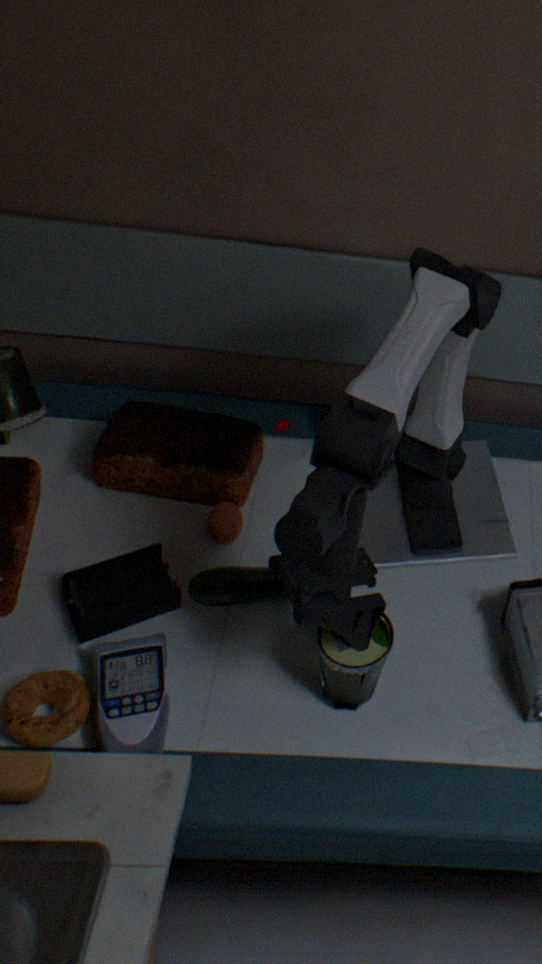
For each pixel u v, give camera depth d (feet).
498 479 5.848
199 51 5.049
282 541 4.139
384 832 4.412
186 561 5.162
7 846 3.508
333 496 4.150
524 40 5.071
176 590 4.885
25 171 5.354
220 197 5.466
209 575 4.886
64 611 4.886
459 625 5.136
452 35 5.046
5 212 5.472
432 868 4.557
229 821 4.351
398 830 4.427
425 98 5.212
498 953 5.657
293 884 5.733
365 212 5.542
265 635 4.940
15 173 5.358
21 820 3.580
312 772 4.525
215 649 4.855
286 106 5.210
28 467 5.137
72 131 5.247
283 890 5.706
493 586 5.330
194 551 5.209
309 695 4.763
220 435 5.415
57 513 5.256
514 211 5.572
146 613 4.869
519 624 4.909
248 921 5.583
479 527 5.541
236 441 5.405
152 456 5.284
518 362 6.059
